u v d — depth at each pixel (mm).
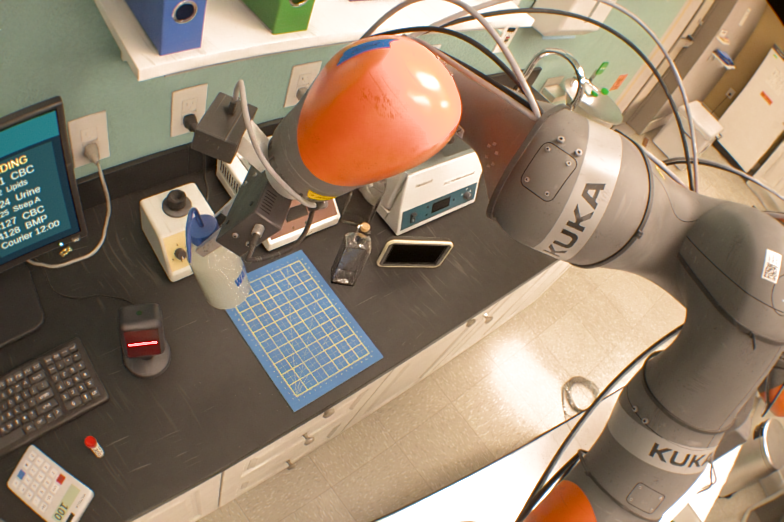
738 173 689
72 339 830
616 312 2660
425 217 1266
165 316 939
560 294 2595
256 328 985
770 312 362
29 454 694
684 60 3405
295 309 1037
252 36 662
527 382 2218
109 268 953
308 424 1149
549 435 1086
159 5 532
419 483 1812
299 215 1108
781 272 357
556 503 535
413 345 1079
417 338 1092
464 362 2177
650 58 2614
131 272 965
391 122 402
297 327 1015
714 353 403
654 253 470
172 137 1043
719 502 2144
